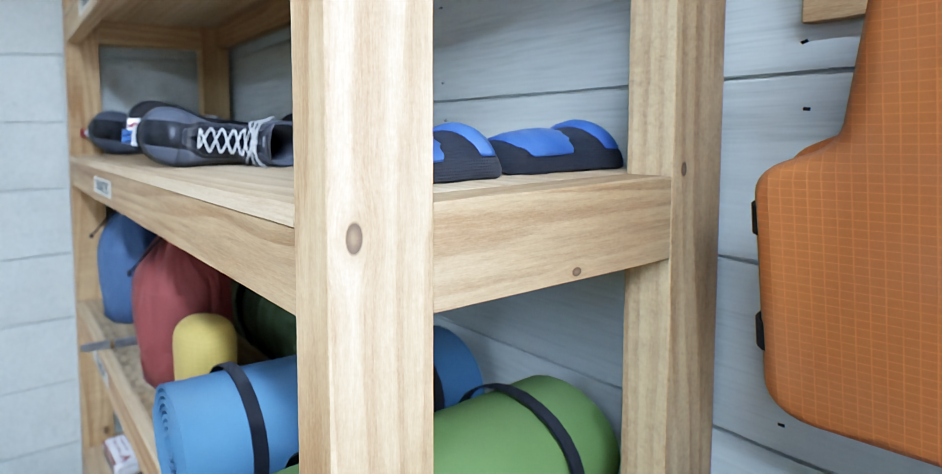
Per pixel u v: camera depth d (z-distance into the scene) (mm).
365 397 326
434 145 457
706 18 477
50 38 1363
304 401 341
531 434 532
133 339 1072
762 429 497
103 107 1429
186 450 546
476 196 365
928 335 343
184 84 1525
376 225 324
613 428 620
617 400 614
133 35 1397
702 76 478
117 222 1198
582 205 411
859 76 345
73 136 1342
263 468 568
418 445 347
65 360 1417
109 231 1201
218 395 596
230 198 434
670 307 473
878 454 431
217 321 765
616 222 431
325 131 306
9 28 1321
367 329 324
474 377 701
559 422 544
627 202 437
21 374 1370
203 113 1492
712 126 490
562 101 656
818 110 453
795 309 396
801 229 383
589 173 508
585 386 648
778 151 478
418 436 347
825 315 383
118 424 1487
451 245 352
